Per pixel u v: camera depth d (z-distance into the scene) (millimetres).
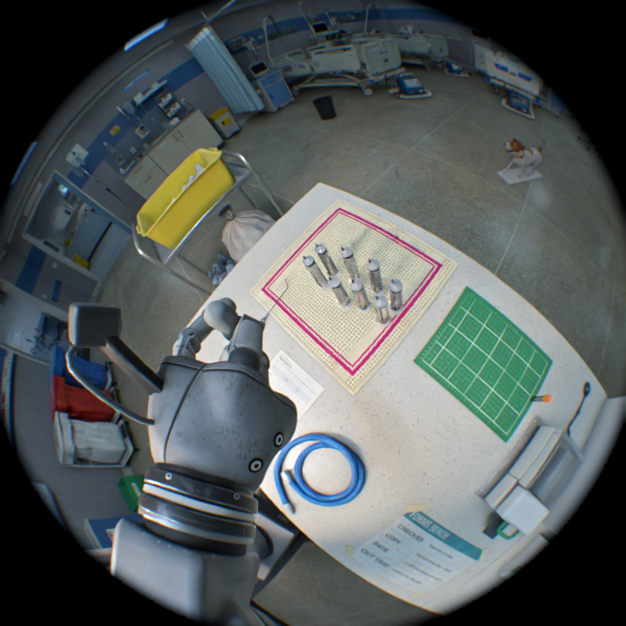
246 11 1123
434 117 1696
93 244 4206
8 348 756
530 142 1186
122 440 1462
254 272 675
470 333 421
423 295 484
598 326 643
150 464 1451
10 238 965
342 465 424
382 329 492
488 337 402
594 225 745
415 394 427
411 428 406
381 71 1773
